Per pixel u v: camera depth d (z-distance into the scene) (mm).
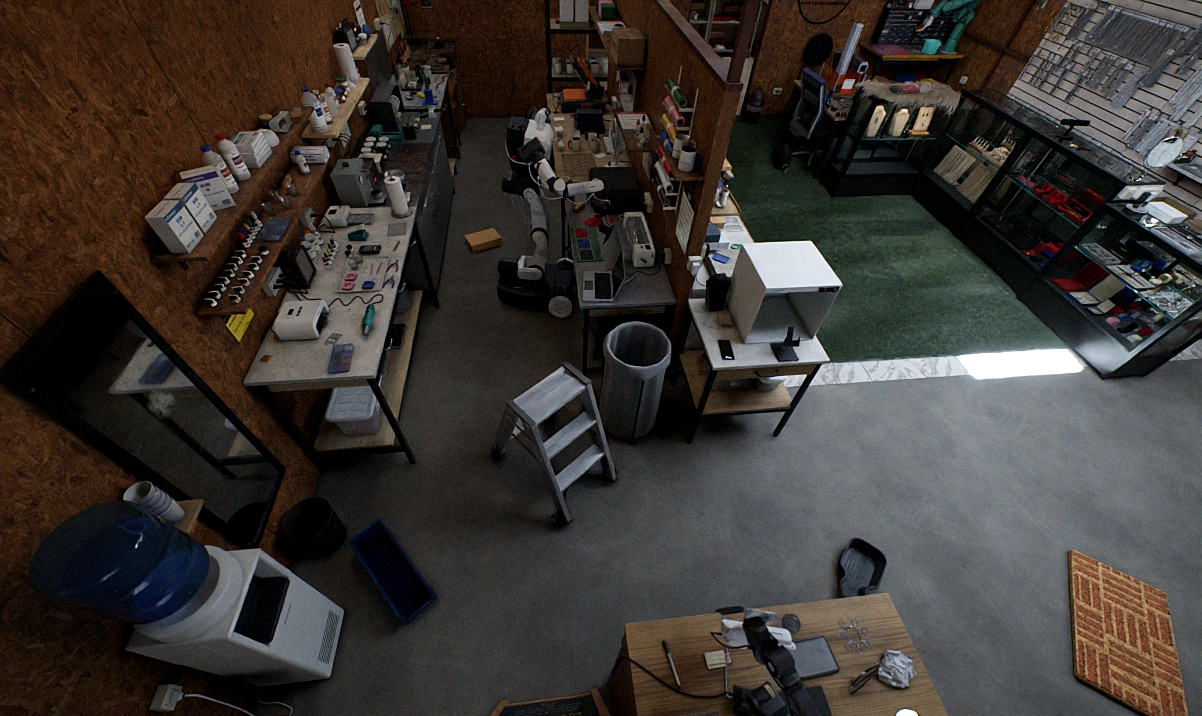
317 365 2314
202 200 1858
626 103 4015
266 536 2343
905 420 3356
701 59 2278
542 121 2964
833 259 4615
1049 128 4148
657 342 2891
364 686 2211
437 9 5612
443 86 4830
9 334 1273
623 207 3584
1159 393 3616
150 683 1638
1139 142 4445
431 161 4064
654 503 2870
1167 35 4188
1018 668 2358
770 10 6001
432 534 2695
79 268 1478
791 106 6091
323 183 3220
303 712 2139
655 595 2523
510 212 4978
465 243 4580
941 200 5101
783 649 1210
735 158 6007
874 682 1521
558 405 2389
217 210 1972
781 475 3028
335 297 2647
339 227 3100
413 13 5615
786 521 2824
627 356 3106
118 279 1612
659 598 2513
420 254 3540
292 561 2558
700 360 3164
